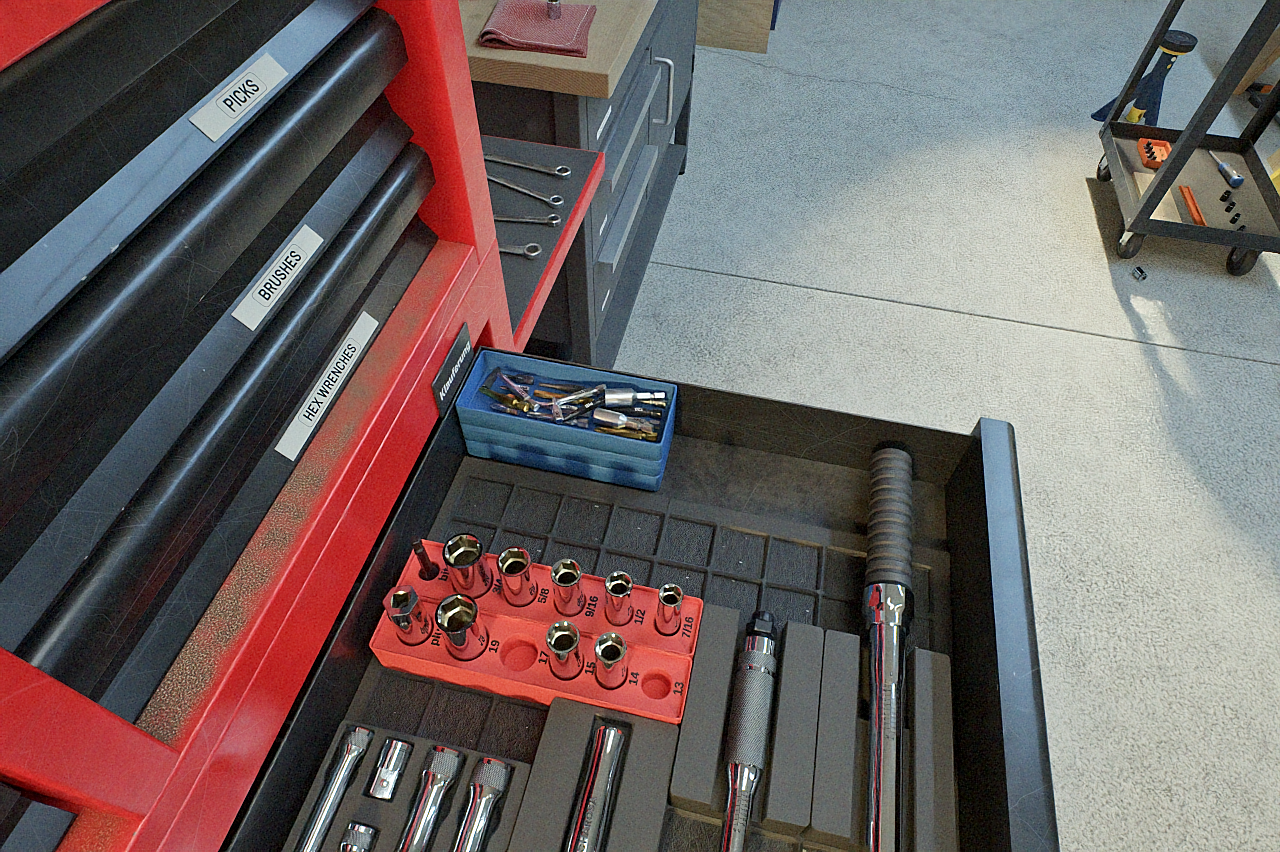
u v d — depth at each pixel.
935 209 2.363
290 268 0.394
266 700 0.392
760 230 2.275
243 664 0.366
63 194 0.271
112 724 0.288
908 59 2.973
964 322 2.048
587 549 0.582
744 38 2.942
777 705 0.478
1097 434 1.817
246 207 0.336
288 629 0.400
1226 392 1.913
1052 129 2.676
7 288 0.252
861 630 0.547
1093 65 2.982
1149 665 1.463
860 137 2.611
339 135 0.395
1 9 0.201
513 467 0.622
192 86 0.319
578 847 0.419
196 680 0.354
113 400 0.284
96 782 0.286
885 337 2.004
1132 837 1.275
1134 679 1.445
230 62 0.337
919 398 1.874
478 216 0.552
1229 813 1.302
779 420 0.611
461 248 0.554
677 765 0.454
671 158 2.306
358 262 0.437
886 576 0.519
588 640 0.500
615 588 0.496
